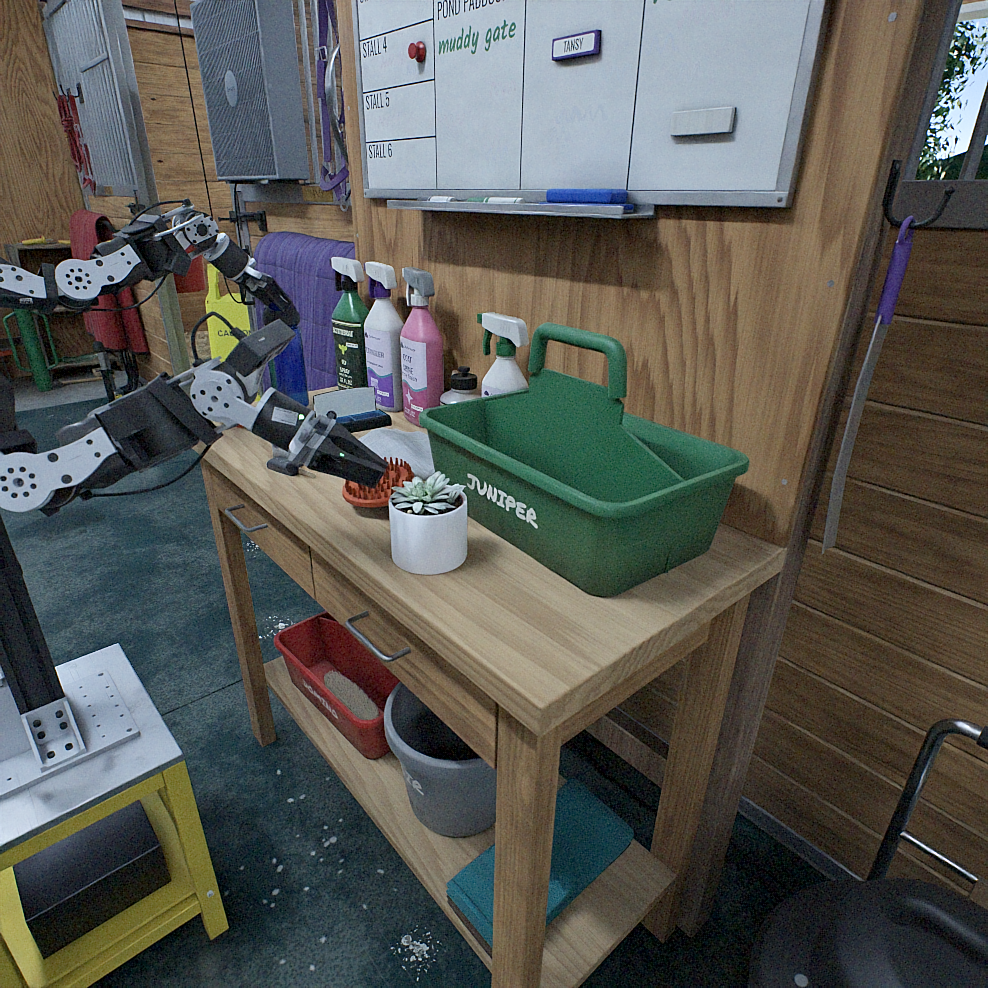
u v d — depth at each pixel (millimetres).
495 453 776
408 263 1290
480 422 990
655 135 802
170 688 1810
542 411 878
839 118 658
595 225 922
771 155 706
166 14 4773
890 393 1009
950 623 1033
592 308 967
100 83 3471
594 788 1522
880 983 653
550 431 874
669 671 1534
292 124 1942
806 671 1257
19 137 4338
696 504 743
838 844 1305
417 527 740
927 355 958
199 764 1572
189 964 1165
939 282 921
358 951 1189
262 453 1119
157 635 2025
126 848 1100
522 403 909
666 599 728
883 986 650
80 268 950
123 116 3272
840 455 776
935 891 733
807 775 1318
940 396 959
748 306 784
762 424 812
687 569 787
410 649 811
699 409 875
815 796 1318
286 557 1080
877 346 736
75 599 2198
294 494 969
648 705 1619
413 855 1148
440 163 1119
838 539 1136
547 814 715
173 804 1029
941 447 975
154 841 1112
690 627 725
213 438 712
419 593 733
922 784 969
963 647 1028
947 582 1021
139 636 2020
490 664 624
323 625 1568
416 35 1078
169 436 685
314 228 2109
